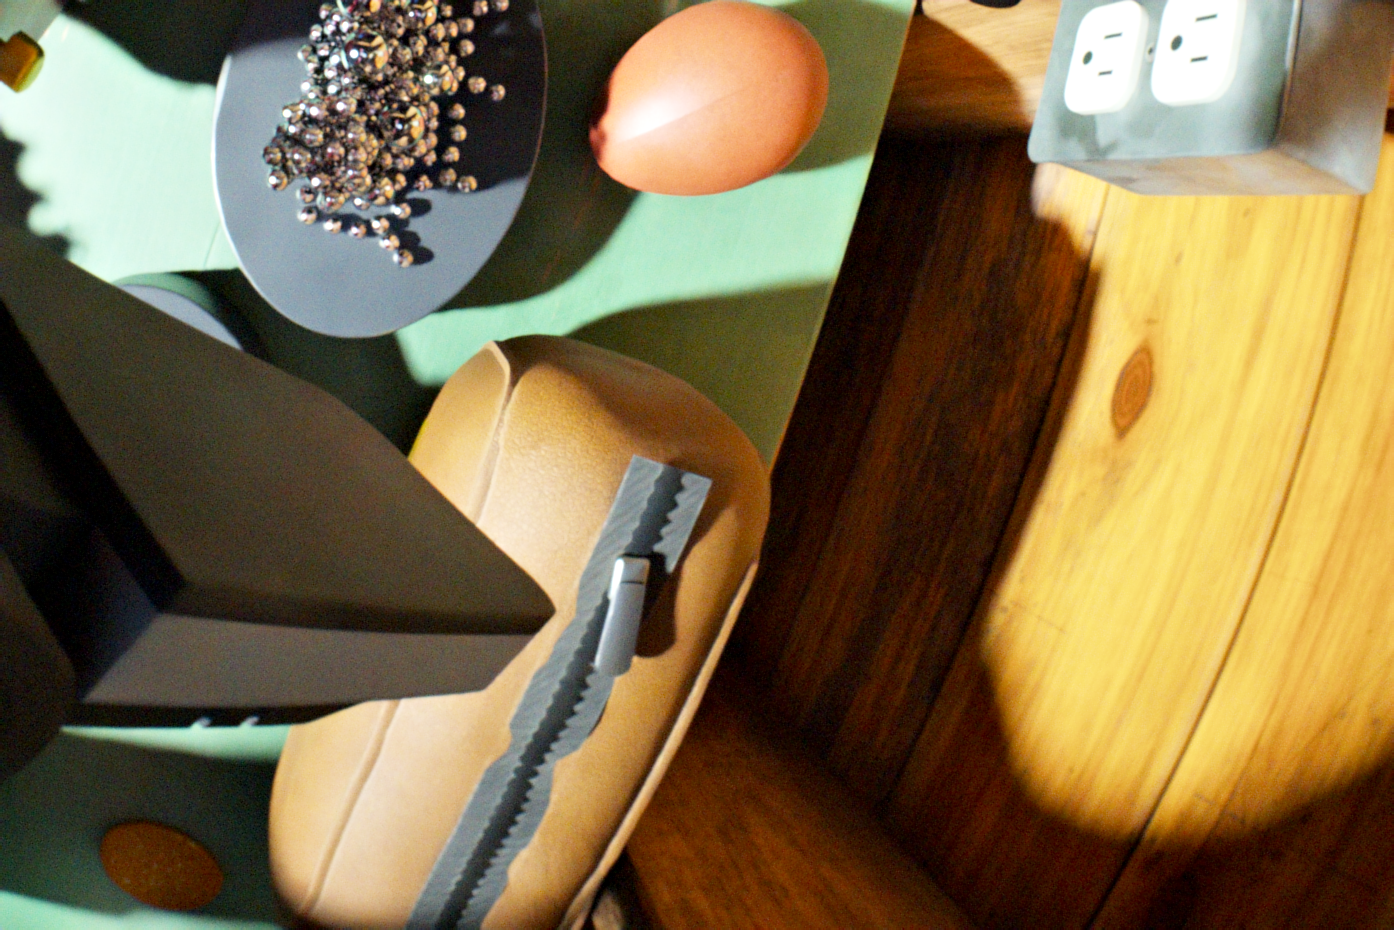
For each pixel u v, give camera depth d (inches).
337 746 8.65
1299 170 8.52
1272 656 10.13
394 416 12.91
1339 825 7.43
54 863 10.26
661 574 8.78
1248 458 12.41
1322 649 9.41
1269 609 10.64
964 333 21.19
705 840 13.64
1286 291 13.11
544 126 13.94
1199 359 14.33
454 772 8.17
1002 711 14.44
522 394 9.62
